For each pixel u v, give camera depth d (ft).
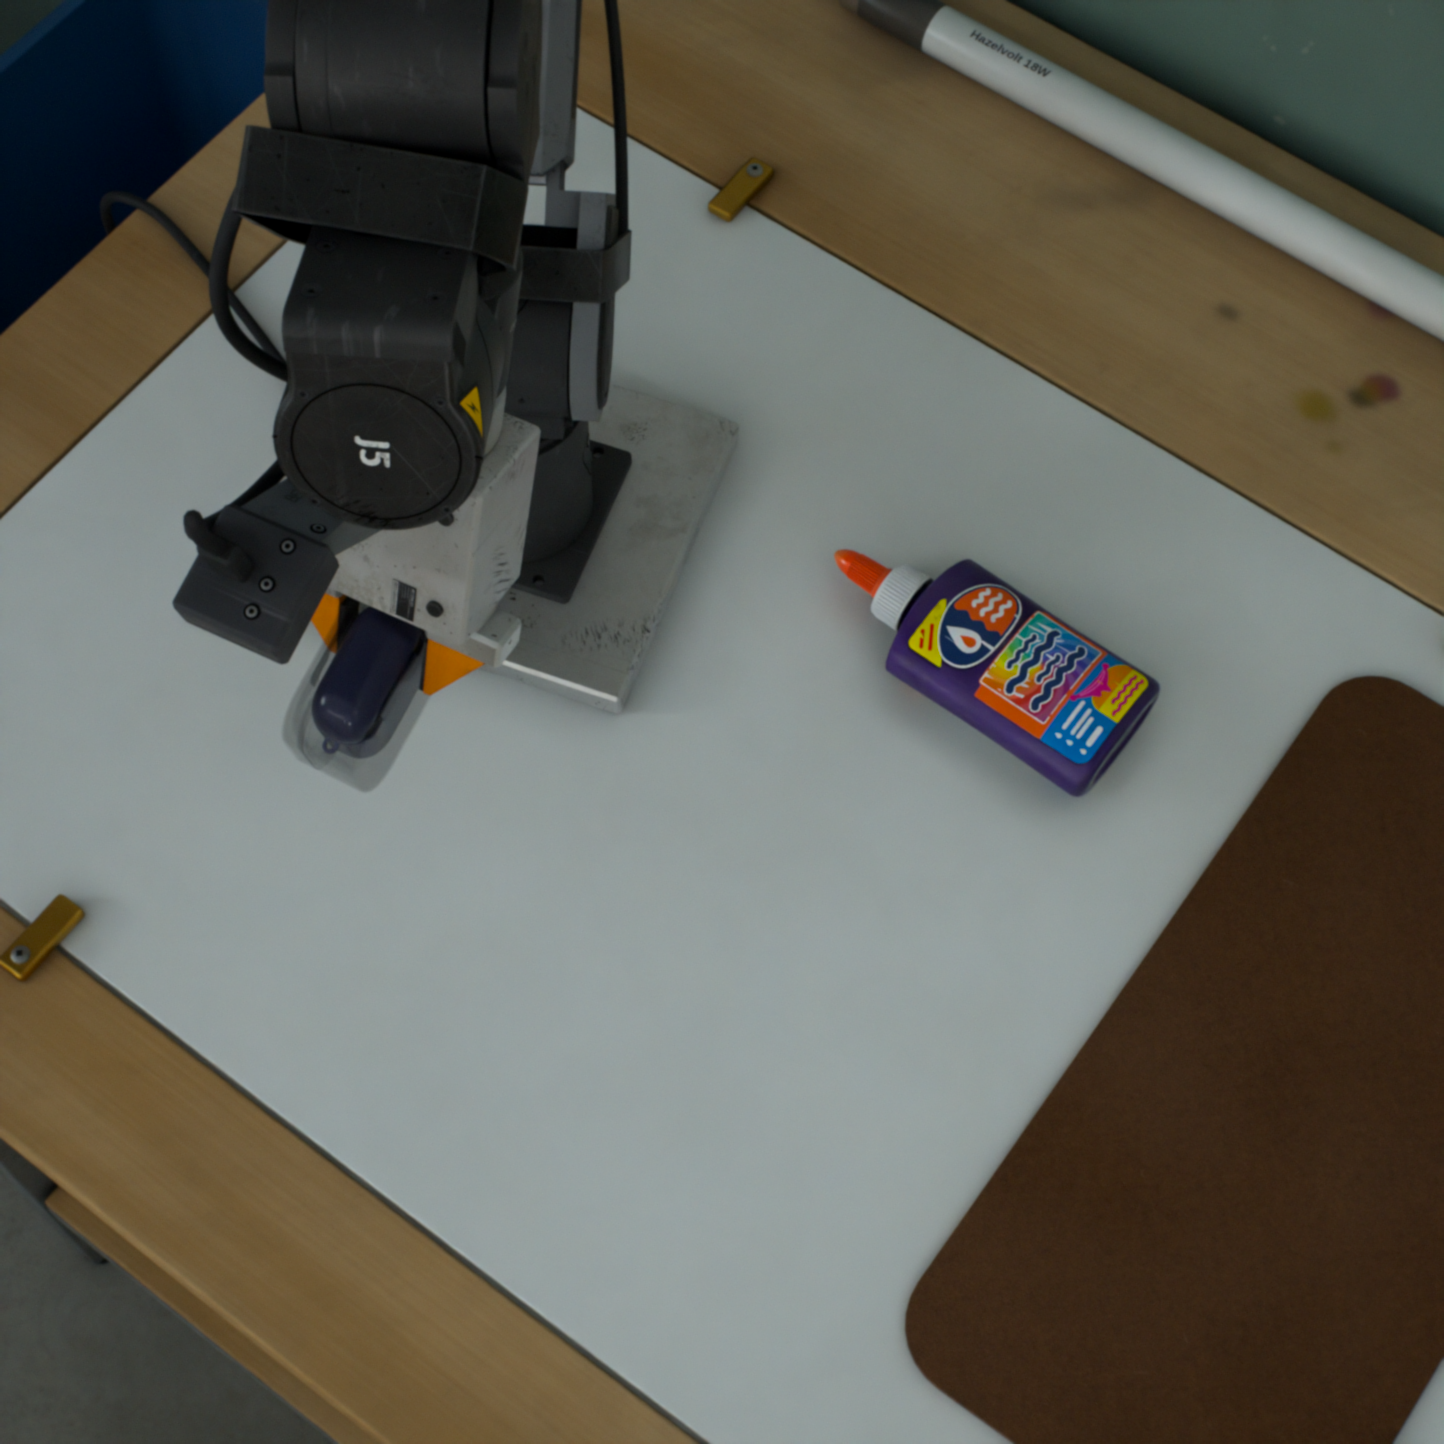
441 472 2.123
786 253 3.592
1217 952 3.056
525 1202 2.905
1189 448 3.432
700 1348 2.824
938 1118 2.960
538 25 2.164
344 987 3.033
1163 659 3.269
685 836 3.137
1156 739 3.211
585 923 3.078
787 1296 2.854
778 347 3.509
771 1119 2.957
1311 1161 2.927
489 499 2.402
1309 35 3.532
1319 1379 2.801
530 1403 2.790
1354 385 3.488
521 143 2.100
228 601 2.203
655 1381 2.805
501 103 2.047
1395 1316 2.837
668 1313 2.843
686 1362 2.816
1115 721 3.108
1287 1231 2.885
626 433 3.379
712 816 3.151
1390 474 3.415
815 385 3.478
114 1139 2.934
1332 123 3.640
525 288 2.850
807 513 3.374
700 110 3.722
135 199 3.612
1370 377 3.496
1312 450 3.433
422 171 2.087
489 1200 2.905
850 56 3.778
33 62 5.242
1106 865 3.124
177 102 5.745
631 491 3.333
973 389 3.478
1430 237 3.621
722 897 3.097
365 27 2.024
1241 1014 3.016
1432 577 3.335
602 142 3.691
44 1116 2.947
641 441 3.372
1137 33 3.761
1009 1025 3.018
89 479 3.390
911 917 3.086
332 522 2.257
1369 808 3.154
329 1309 2.839
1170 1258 2.868
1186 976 3.040
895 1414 2.790
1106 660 3.164
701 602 3.304
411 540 2.454
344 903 3.087
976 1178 2.925
